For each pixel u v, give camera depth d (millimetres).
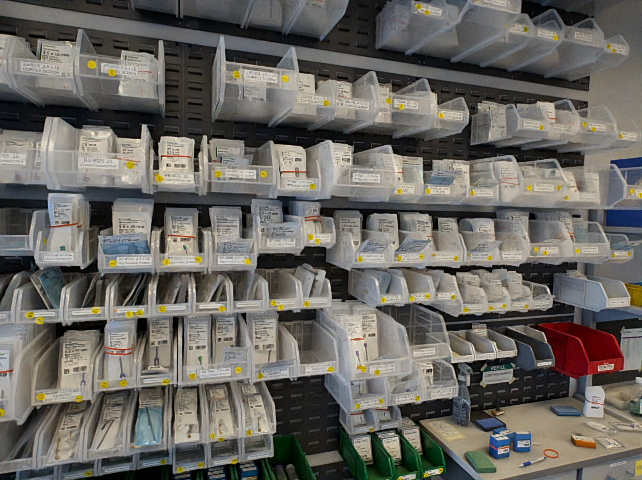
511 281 1746
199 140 1439
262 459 1455
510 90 1842
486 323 1890
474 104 1777
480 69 1784
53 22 1283
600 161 2050
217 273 1409
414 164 1617
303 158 1358
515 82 1854
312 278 1386
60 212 1116
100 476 1400
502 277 1780
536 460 1497
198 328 1352
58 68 1056
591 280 1942
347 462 1605
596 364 1746
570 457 1537
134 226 1266
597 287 1781
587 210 2046
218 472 1414
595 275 2025
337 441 1681
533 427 1748
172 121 1407
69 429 1200
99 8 1315
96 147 1193
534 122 1552
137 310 1157
